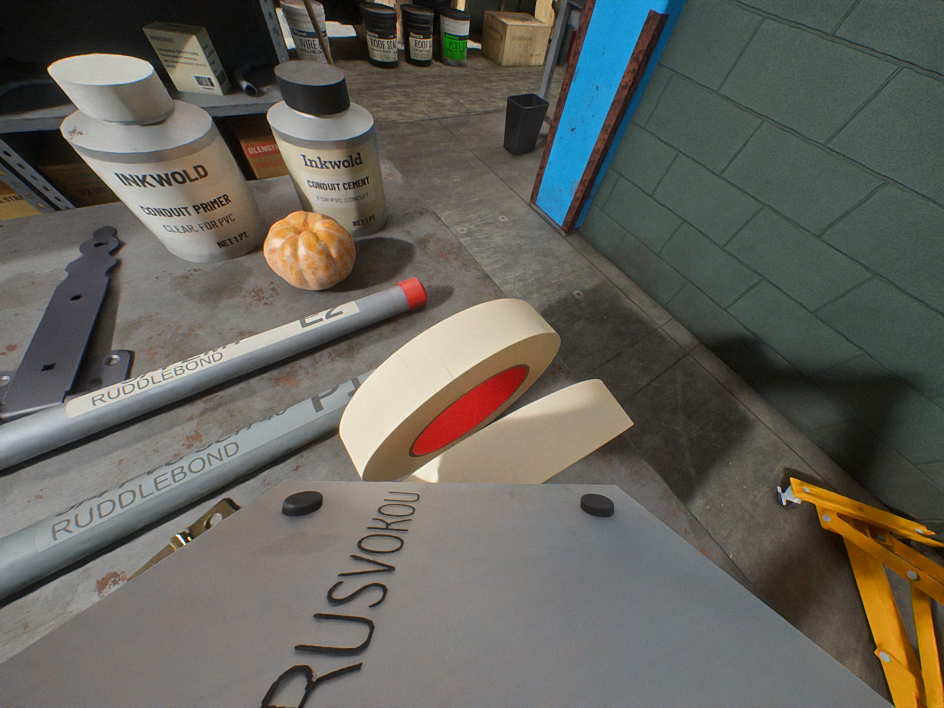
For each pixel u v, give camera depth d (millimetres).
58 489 173
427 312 281
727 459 1207
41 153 1096
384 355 251
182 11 1183
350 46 3017
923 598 814
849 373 1127
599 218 1729
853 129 899
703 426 1273
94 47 1135
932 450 1034
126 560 161
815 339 1167
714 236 1302
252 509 51
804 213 1053
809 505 1156
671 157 1313
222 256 273
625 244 1662
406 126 2296
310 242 232
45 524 145
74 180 1123
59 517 148
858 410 1149
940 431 1002
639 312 1587
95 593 153
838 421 1213
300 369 233
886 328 1006
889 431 1102
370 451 118
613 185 1580
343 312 238
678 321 1593
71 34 1091
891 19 782
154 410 202
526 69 3478
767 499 1143
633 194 1514
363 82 2604
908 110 815
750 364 1393
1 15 998
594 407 116
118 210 291
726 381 1425
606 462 230
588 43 1289
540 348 155
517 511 54
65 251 257
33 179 1006
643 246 1582
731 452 1227
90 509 150
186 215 237
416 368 114
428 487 63
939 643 971
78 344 211
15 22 1019
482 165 2156
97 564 159
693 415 1295
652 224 1498
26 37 1049
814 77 918
